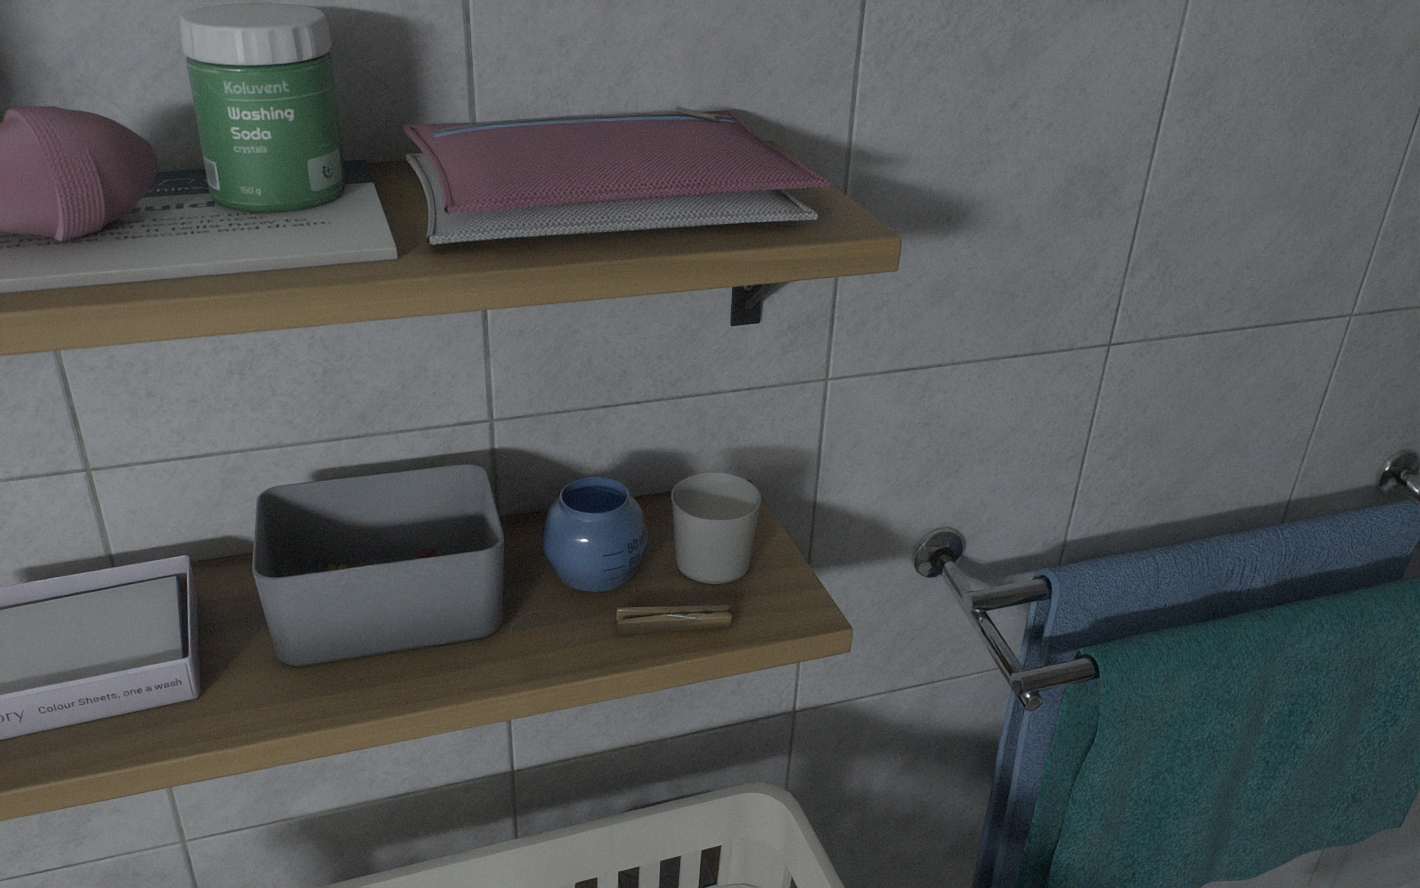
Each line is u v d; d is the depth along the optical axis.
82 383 0.708
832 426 0.907
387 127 0.694
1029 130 0.837
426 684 0.689
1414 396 1.114
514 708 0.690
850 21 0.755
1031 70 0.814
